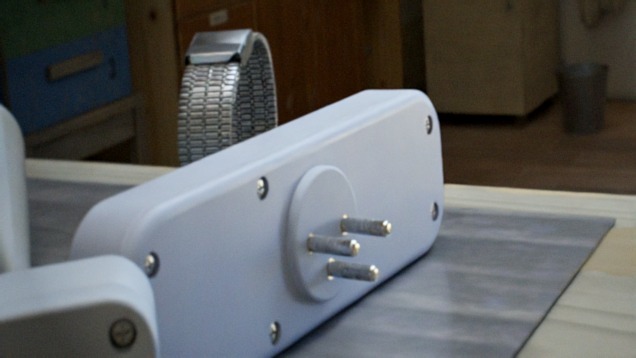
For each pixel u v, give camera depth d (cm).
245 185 31.2
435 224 39.8
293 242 32.6
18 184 42.0
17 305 23.5
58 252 42.9
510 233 41.0
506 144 465.1
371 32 500.8
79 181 51.9
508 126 491.8
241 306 31.2
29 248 40.0
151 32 351.5
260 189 31.9
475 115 514.6
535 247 39.5
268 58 46.9
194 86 42.0
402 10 512.2
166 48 350.1
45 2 316.4
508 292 35.9
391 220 37.4
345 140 35.1
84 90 331.4
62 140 319.9
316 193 33.4
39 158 311.8
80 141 326.6
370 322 34.6
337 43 441.1
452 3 486.5
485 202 45.2
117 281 24.5
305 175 33.4
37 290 24.2
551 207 44.0
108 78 341.0
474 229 41.7
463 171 434.0
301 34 416.1
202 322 29.9
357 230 34.1
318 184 33.5
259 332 31.8
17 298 23.8
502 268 37.9
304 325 33.6
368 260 36.3
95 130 332.3
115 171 53.8
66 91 324.4
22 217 40.7
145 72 354.9
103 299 23.6
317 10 425.1
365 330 34.1
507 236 40.7
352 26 452.1
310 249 33.1
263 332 32.0
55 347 23.4
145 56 353.9
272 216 32.2
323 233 33.7
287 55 407.5
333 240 32.7
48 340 23.3
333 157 34.6
